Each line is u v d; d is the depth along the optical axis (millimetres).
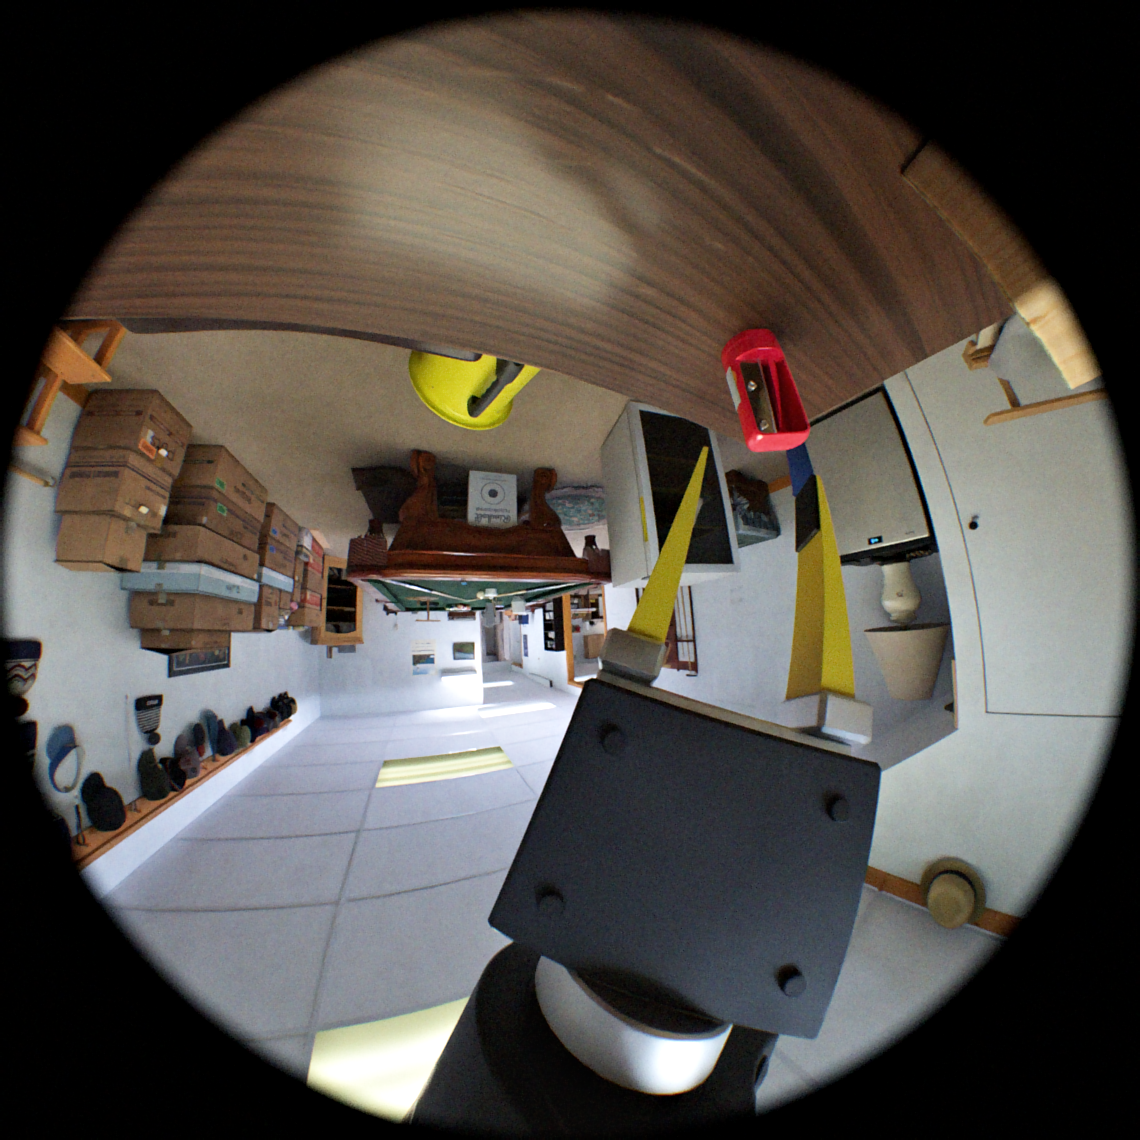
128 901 545
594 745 72
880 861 805
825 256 100
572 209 93
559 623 5889
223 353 765
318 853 1229
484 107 55
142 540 855
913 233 76
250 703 2134
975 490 674
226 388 917
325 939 746
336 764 2386
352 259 100
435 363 739
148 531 902
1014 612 576
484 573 1403
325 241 88
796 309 133
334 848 1297
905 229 76
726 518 1375
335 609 3988
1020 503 557
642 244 108
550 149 71
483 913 1001
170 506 1092
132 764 874
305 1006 481
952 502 742
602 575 1706
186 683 1382
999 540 618
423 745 3056
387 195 78
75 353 368
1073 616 430
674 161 73
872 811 53
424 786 2153
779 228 93
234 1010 386
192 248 68
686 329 156
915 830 730
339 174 66
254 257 84
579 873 58
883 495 1144
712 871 55
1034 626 523
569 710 4459
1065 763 392
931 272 90
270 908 810
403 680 4540
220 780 1550
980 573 670
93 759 672
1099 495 364
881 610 1562
